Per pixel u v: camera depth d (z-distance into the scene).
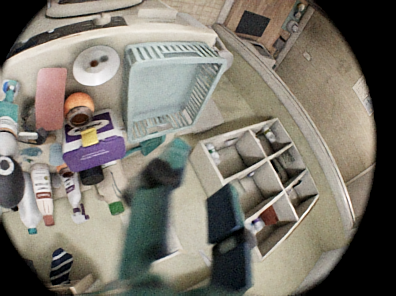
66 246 0.566
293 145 1.024
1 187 0.113
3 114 0.161
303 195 0.999
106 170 0.626
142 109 0.603
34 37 0.293
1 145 0.134
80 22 0.365
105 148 0.470
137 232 0.051
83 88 0.404
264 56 1.491
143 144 0.742
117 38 0.332
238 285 0.057
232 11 1.281
